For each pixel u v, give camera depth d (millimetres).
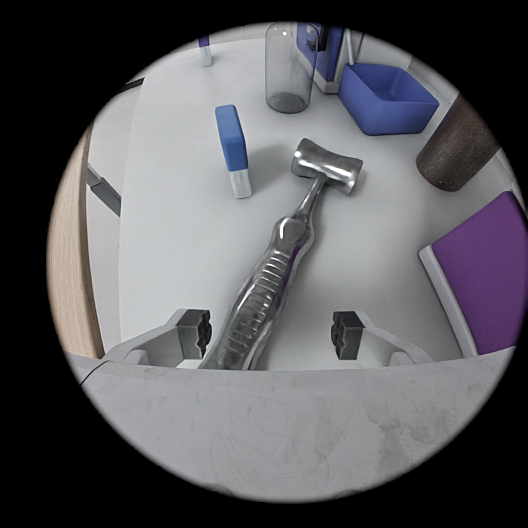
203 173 222
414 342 171
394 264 197
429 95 240
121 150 1396
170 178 217
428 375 51
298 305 177
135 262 181
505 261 118
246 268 186
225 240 194
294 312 174
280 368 158
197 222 199
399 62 257
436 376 51
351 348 92
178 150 233
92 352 188
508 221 110
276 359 161
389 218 216
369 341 86
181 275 180
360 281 188
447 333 175
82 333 193
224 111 159
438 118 299
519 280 109
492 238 124
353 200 221
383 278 191
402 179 238
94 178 643
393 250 202
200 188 214
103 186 684
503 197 109
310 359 162
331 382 50
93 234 1138
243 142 152
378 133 257
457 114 172
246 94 281
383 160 247
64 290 208
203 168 224
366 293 184
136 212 200
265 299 144
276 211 210
